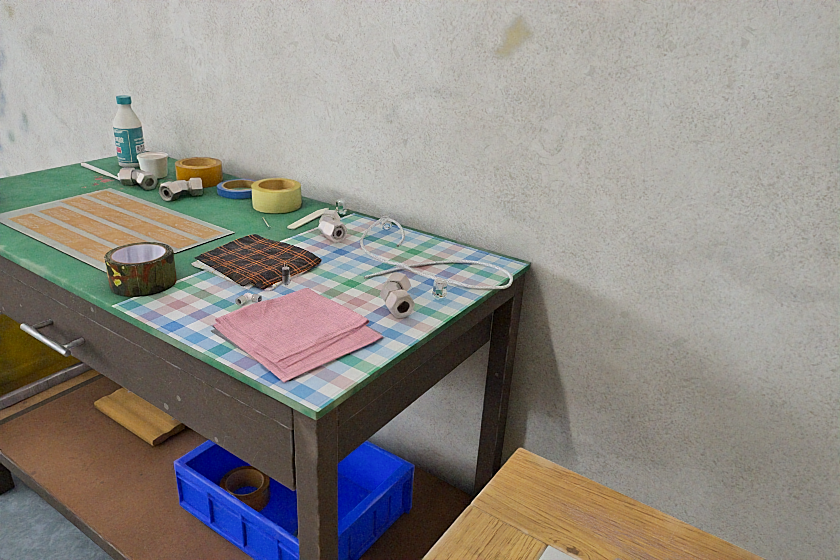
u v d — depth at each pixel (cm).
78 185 147.9
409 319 96.8
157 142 176.2
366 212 140.4
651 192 103.6
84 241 117.8
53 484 144.6
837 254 91.4
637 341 113.4
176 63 160.8
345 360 85.7
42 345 194.9
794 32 85.9
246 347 86.4
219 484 143.3
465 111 118.3
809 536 106.9
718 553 49.1
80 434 160.3
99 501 140.6
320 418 77.8
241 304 97.9
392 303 95.6
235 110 153.9
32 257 111.1
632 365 115.4
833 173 88.5
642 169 103.2
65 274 105.7
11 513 162.1
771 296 98.2
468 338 116.7
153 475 148.6
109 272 98.9
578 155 108.6
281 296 98.8
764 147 92.3
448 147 122.9
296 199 138.2
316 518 84.1
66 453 153.9
